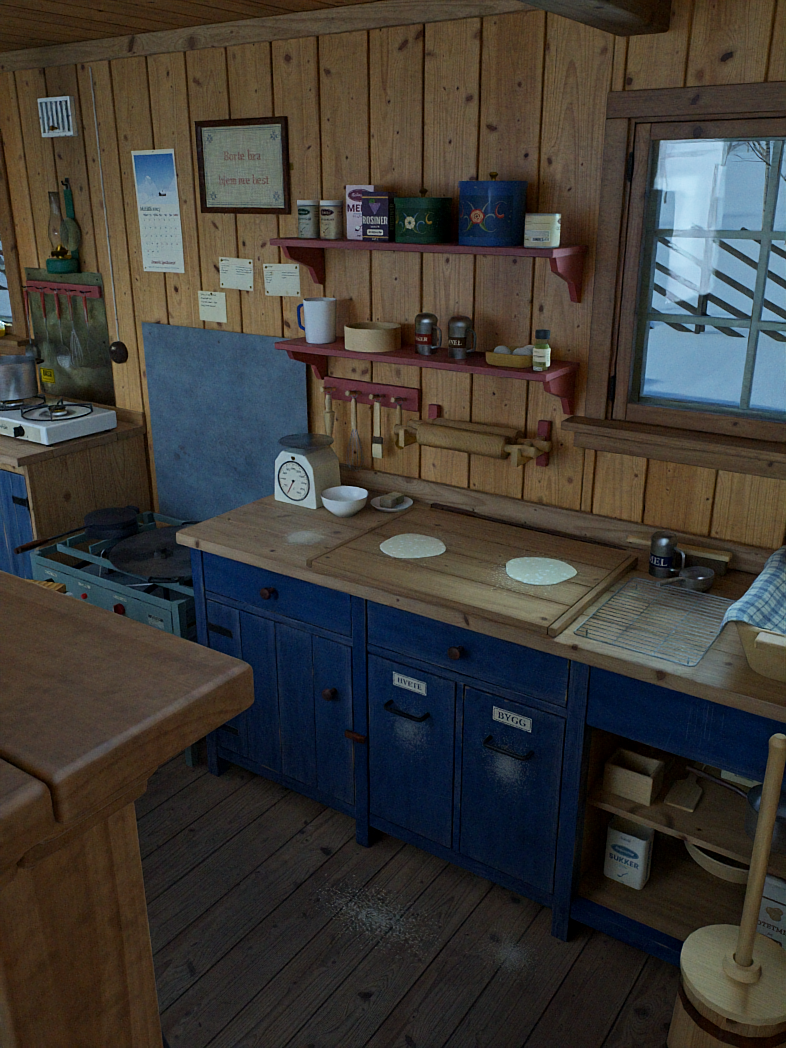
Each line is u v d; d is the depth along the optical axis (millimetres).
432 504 2758
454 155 2455
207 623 2661
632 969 2142
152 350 3311
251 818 2656
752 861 1384
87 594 2940
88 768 261
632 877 2216
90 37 3020
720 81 2040
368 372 2824
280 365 2982
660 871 2283
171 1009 2038
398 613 2225
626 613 2076
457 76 2387
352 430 2849
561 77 2236
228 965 2153
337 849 2531
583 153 2258
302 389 2957
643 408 2358
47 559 3021
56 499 3222
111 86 3102
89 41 3068
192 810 2691
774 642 1699
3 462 3112
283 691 2552
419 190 2404
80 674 306
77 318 3541
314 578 2309
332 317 2690
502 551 2373
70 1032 319
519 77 2295
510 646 2062
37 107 3336
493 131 2374
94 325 3495
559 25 2204
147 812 2682
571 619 2021
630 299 2297
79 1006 320
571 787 2073
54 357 3627
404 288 2664
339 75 2585
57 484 3213
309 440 2770
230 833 2594
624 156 2190
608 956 2178
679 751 1894
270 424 3082
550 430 2526
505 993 2078
